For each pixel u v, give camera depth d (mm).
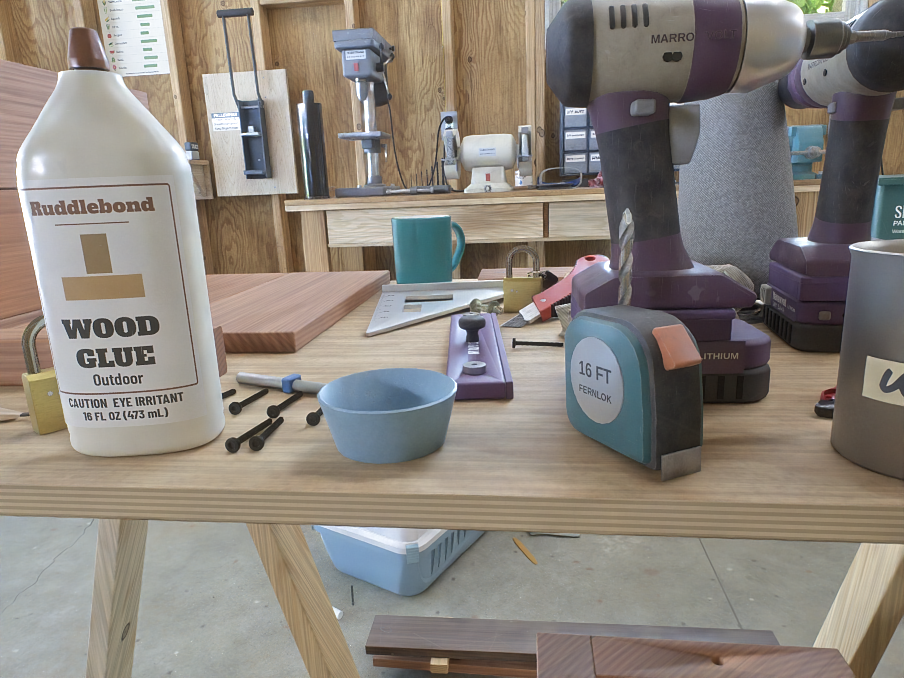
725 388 375
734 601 1370
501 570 1512
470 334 502
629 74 349
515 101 2693
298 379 438
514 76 2669
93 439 335
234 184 2827
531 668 1156
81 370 324
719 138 591
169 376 329
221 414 361
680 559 1526
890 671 1164
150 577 1544
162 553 1645
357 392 366
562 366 470
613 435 305
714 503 269
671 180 373
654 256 378
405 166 2819
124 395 327
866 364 283
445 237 812
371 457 317
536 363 480
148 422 332
